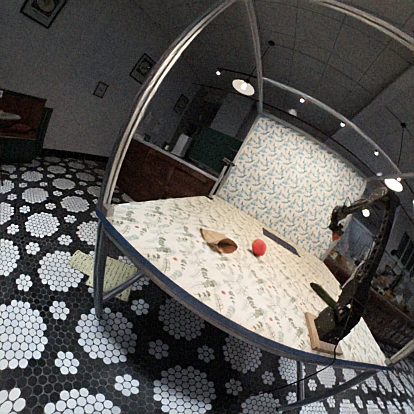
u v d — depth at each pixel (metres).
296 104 2.845
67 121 1.676
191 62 3.010
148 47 1.924
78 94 1.540
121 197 2.025
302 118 3.256
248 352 0.757
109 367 0.331
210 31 1.606
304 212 1.288
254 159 1.409
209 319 0.288
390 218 0.240
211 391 0.404
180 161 1.803
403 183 1.607
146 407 0.203
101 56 1.342
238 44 1.786
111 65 1.663
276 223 1.403
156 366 0.472
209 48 2.196
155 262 0.319
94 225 1.217
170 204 0.699
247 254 0.604
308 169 1.240
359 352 0.163
